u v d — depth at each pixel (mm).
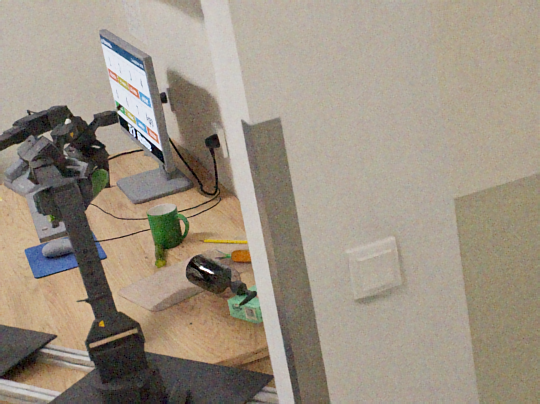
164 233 2837
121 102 3394
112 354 1991
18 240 3107
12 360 2334
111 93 4335
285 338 1740
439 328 1800
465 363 1836
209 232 2913
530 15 1698
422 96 1676
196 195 3197
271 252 1677
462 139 1718
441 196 1734
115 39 3242
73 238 2025
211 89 3077
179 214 2828
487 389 1865
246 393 2041
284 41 1580
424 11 1639
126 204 3230
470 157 1731
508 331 1846
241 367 2285
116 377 2005
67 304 2643
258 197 1662
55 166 2230
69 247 2915
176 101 3577
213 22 1641
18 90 4215
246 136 1632
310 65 1603
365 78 1637
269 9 1560
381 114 1661
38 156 2268
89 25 4236
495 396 1874
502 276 1812
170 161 3048
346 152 1659
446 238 1758
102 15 4242
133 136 3368
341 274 1713
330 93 1625
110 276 2755
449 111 1697
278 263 1671
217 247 2800
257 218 1709
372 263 1703
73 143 2583
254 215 1722
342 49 1612
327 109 1630
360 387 1781
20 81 4208
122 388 1968
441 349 1813
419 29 1644
